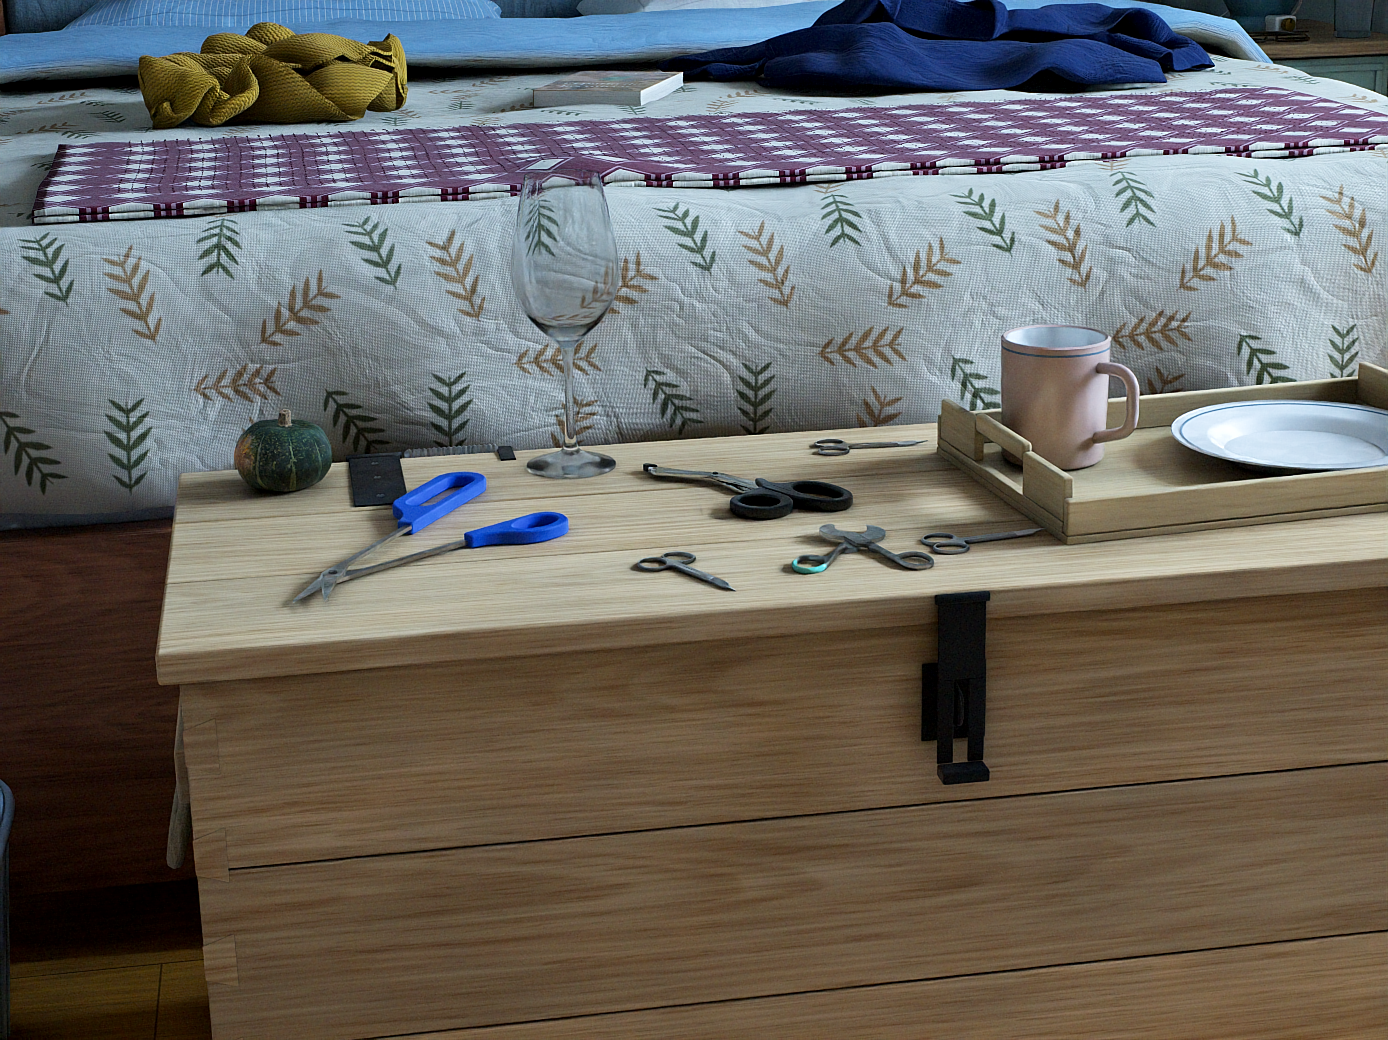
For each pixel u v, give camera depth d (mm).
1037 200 1980
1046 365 1701
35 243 1858
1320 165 2066
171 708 1943
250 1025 1509
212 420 1866
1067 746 1554
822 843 1543
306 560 1581
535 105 2578
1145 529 1589
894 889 1563
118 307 1834
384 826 1485
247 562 1579
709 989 1560
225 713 1444
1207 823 1591
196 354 1853
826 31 2684
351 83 2467
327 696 1452
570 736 1489
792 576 1526
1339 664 1573
